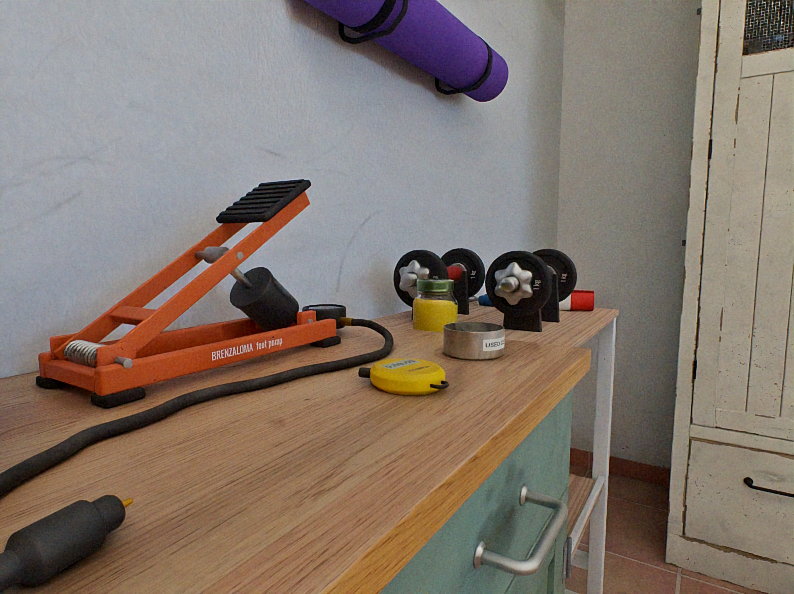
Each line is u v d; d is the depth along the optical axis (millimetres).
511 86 1507
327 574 185
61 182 487
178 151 591
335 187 838
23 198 461
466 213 1288
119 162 533
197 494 244
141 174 554
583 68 1934
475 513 335
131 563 192
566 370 473
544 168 1846
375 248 949
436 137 1127
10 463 278
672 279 1845
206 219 629
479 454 295
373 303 955
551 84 1856
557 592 563
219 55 631
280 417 349
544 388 415
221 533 211
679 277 1832
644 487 1929
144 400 387
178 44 582
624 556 1511
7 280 455
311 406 372
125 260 545
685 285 1373
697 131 1322
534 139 1725
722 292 1329
